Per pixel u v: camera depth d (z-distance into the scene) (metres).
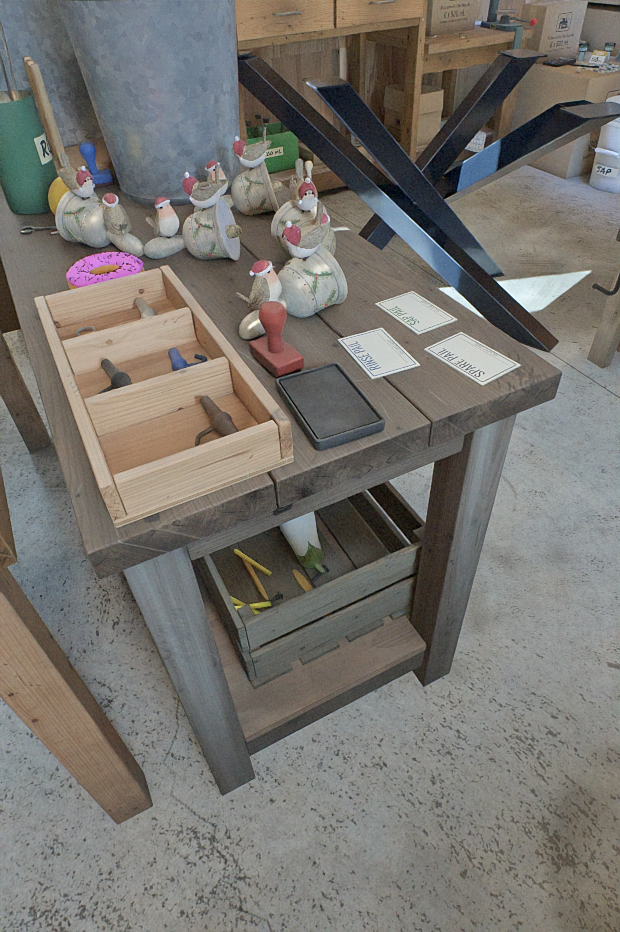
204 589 1.136
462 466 0.729
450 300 0.756
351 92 1.748
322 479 0.559
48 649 0.662
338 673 0.999
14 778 1.043
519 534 1.389
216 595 0.970
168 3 0.841
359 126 1.817
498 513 1.439
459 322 0.716
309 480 0.551
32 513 1.510
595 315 2.088
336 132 2.062
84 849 0.958
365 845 0.944
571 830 0.946
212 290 0.806
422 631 1.033
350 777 1.019
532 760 1.025
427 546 0.897
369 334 0.703
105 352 0.651
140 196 1.052
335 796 0.998
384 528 1.121
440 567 0.881
